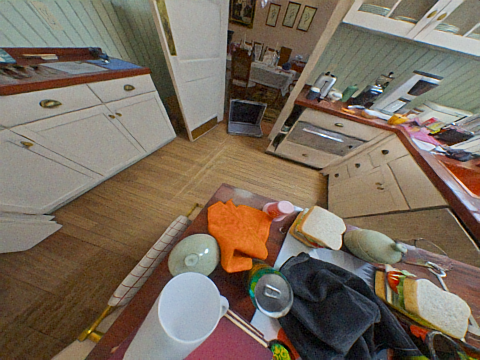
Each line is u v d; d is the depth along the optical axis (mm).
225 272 265
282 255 300
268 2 2860
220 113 2053
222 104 1954
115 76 835
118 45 1050
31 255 826
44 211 892
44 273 786
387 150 1067
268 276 189
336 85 1300
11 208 752
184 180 1380
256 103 2000
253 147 1967
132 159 1285
